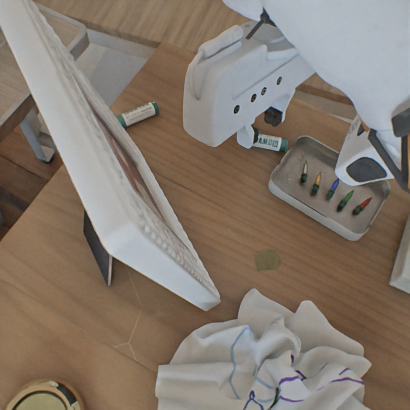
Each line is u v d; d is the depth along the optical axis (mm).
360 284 443
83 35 549
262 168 498
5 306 424
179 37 734
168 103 533
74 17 748
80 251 450
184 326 421
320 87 697
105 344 412
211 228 465
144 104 532
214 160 501
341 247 459
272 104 448
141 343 413
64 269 441
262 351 365
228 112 394
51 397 373
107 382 398
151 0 770
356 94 271
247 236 462
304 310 394
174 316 424
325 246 459
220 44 361
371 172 327
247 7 359
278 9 247
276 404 352
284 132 520
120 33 742
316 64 265
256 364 378
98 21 745
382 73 246
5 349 407
